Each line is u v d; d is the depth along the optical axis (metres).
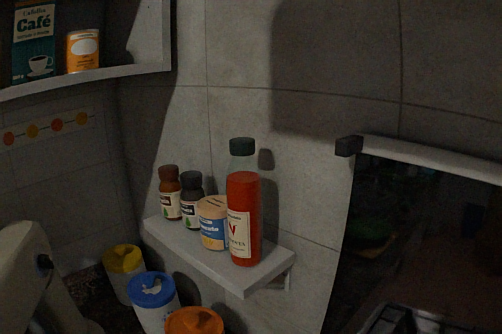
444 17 0.199
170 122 0.560
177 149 0.566
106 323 0.609
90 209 0.730
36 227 0.447
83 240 0.722
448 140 0.234
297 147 0.368
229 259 0.404
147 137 0.647
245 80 0.399
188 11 0.445
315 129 0.343
